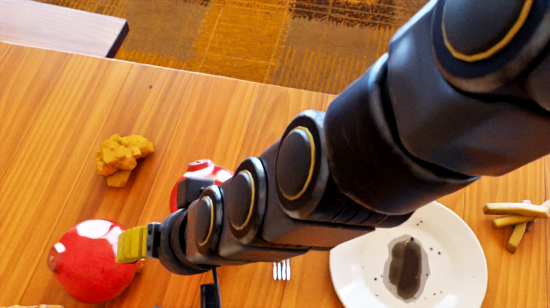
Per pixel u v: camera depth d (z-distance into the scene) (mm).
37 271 647
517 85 146
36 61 816
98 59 815
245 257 317
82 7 1935
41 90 787
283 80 1746
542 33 135
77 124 755
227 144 733
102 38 1236
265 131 743
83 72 803
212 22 1884
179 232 387
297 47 1817
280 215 254
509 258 643
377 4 1912
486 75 148
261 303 621
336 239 271
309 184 228
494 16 145
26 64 813
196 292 630
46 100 778
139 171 714
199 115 759
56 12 1282
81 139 742
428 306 609
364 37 1834
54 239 667
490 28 145
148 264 648
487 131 167
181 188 428
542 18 135
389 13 1888
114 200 693
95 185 705
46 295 631
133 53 1818
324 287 629
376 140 194
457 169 186
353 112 205
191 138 739
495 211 654
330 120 219
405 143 182
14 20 1271
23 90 788
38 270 647
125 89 785
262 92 777
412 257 638
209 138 739
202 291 390
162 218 679
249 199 274
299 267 642
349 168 210
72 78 798
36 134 748
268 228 264
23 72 805
